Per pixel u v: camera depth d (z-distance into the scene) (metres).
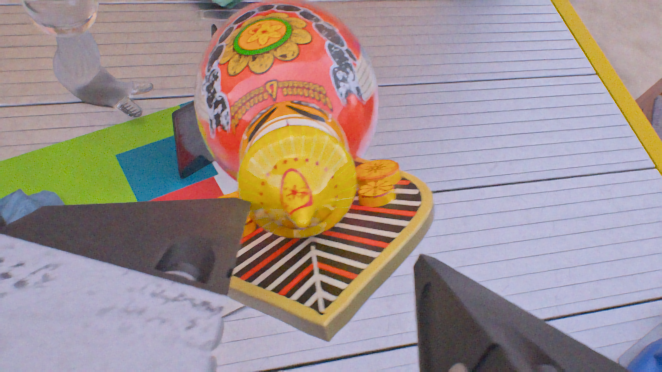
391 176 0.167
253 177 0.133
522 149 0.636
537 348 0.098
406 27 0.720
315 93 0.174
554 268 0.553
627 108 0.703
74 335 0.059
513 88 0.690
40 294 0.062
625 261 0.573
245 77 0.176
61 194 0.503
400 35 0.709
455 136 0.628
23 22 0.615
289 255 0.142
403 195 0.161
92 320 0.061
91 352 0.058
